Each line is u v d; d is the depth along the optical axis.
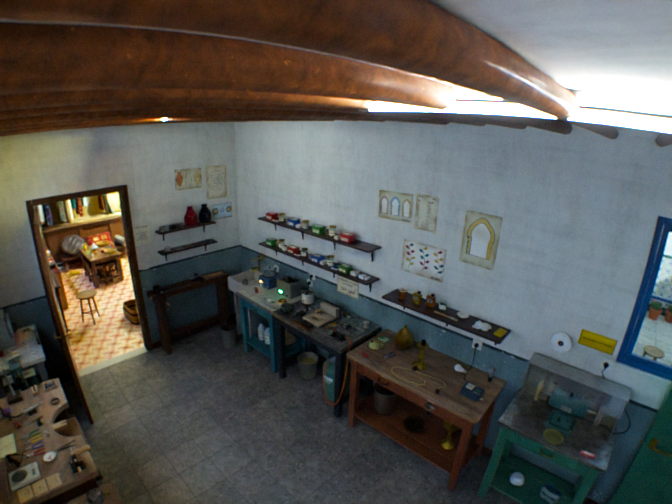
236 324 5.364
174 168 4.300
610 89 0.670
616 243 2.098
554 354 2.544
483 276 2.836
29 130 1.805
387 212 3.351
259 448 3.240
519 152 2.422
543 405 2.563
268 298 4.261
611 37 0.337
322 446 3.289
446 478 2.925
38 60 0.325
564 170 2.236
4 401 2.274
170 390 3.928
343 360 3.440
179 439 3.271
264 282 4.497
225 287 4.967
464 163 2.733
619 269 2.114
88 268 6.487
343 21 0.231
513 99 0.525
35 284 3.445
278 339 4.065
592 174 2.115
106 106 0.876
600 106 0.737
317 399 3.908
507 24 0.366
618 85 0.608
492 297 2.819
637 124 0.688
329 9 0.218
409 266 3.317
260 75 0.541
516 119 1.382
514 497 2.498
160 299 4.315
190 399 3.814
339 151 3.582
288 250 4.254
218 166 4.719
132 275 4.281
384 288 3.585
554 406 2.331
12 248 3.202
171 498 2.657
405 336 3.534
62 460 1.892
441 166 2.874
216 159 4.673
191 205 4.588
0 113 0.696
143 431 3.319
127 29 0.389
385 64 0.309
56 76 0.349
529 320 2.638
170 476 2.862
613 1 0.244
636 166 1.910
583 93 0.745
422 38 0.292
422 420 3.337
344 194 3.668
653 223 1.908
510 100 0.527
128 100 0.679
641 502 1.996
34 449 1.928
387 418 3.395
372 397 3.679
